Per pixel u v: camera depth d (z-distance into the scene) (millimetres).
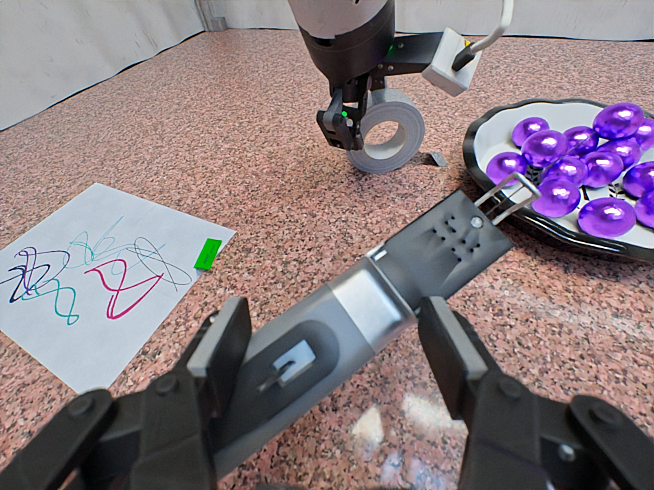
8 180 476
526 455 55
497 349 232
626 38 602
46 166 494
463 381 77
